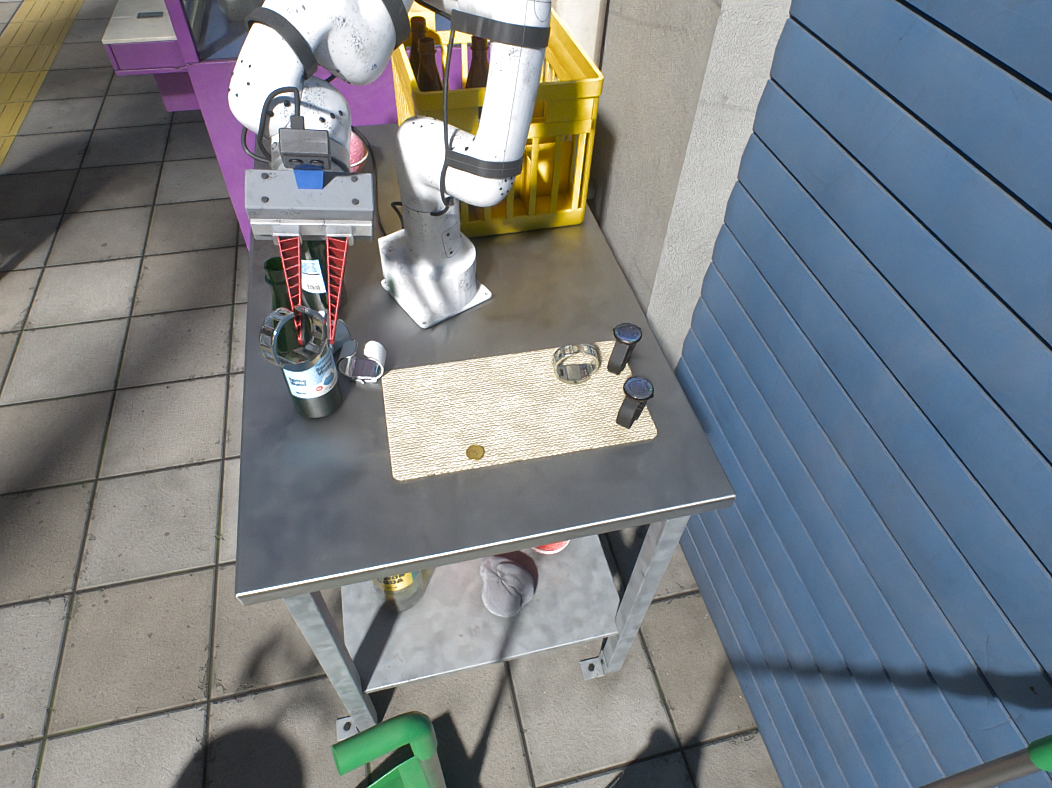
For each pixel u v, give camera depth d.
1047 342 0.624
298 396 0.837
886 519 0.868
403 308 1.015
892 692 0.909
